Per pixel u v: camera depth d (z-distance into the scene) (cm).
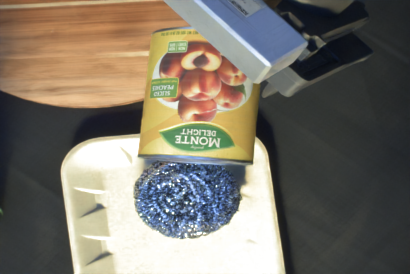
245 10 32.3
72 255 63.0
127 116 65.8
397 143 65.7
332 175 65.6
